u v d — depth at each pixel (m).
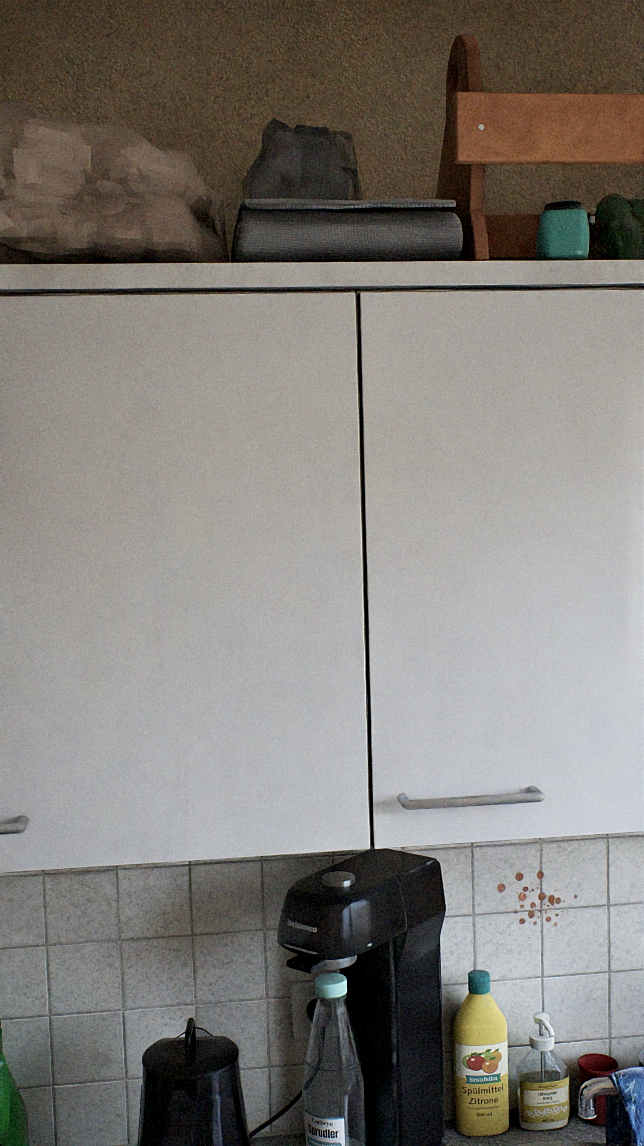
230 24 1.692
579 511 1.459
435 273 1.413
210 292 1.409
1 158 1.355
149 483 1.396
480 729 1.465
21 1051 1.757
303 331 1.404
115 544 1.397
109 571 1.398
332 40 1.710
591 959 1.851
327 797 1.448
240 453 1.406
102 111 1.680
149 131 1.690
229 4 1.690
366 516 1.429
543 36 1.745
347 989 1.690
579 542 1.462
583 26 1.751
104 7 1.671
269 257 1.407
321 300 1.404
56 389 1.376
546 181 1.761
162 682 1.415
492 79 1.741
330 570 1.428
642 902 1.855
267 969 1.792
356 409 1.418
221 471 1.405
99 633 1.402
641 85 1.767
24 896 1.741
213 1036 1.637
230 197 1.710
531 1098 1.792
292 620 1.428
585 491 1.458
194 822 1.431
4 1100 1.593
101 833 1.419
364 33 1.715
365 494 1.427
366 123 1.725
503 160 1.413
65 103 1.674
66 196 1.394
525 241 1.640
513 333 1.434
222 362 1.396
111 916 1.758
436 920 1.690
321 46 1.709
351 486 1.424
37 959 1.750
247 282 1.388
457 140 1.405
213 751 1.428
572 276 1.433
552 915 1.838
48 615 1.393
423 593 1.444
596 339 1.446
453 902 1.818
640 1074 1.634
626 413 1.457
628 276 1.441
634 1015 1.866
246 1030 1.795
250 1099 1.803
